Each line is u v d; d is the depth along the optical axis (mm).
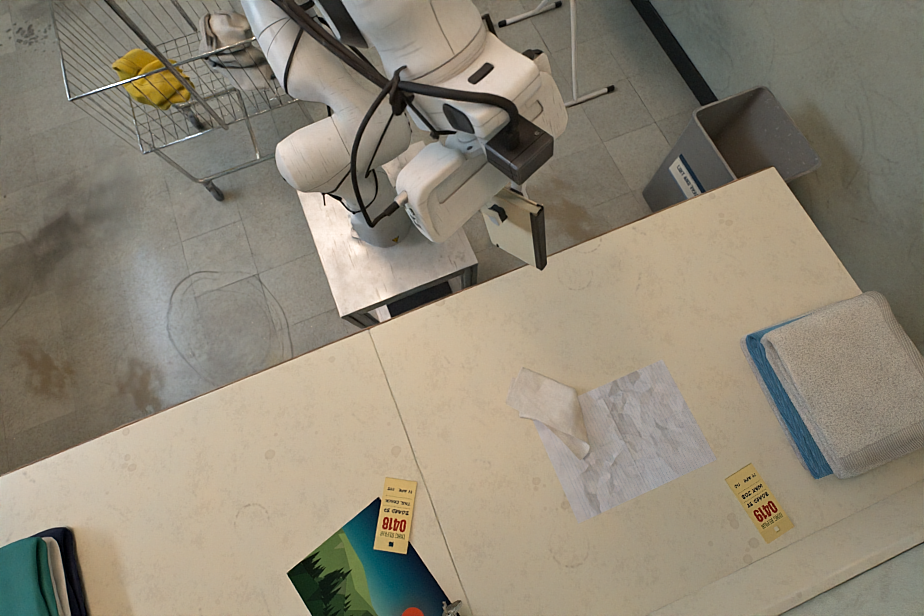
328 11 293
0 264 1811
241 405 761
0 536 712
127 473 734
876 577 576
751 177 862
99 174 1918
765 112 1395
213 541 704
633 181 1859
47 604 641
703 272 811
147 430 753
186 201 1874
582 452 726
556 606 670
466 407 753
